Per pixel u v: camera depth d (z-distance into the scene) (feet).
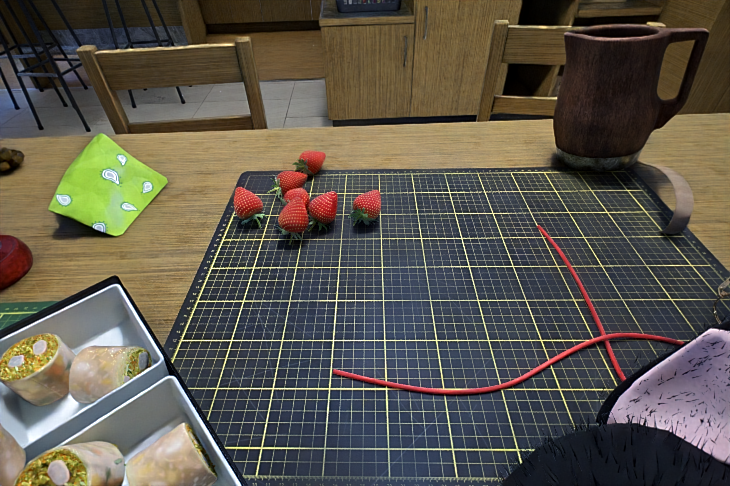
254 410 1.094
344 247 1.582
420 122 7.766
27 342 1.095
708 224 1.645
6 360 1.053
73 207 1.639
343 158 2.119
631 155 1.813
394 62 6.776
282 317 1.330
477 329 1.275
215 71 3.236
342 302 1.372
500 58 3.469
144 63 3.136
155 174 1.908
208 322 1.321
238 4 12.802
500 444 1.012
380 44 6.577
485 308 1.337
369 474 0.967
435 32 6.478
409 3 6.727
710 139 2.176
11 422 1.015
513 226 1.653
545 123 2.369
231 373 1.179
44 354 1.066
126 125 3.452
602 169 1.863
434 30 6.458
